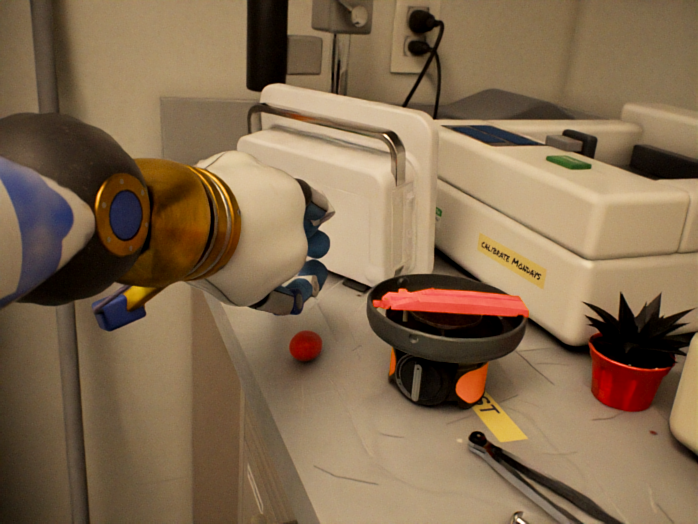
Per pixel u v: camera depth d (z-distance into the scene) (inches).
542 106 36.68
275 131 26.45
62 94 35.38
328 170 23.60
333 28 33.12
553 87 45.18
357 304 23.57
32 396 40.64
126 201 10.24
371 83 40.79
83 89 35.63
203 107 37.13
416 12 39.37
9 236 8.42
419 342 16.35
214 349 42.68
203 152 37.99
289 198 15.26
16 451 41.54
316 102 25.37
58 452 42.51
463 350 16.23
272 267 15.10
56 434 42.03
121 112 36.64
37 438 41.70
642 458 16.63
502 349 16.61
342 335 21.36
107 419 42.83
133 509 45.85
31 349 39.61
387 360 20.09
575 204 19.88
